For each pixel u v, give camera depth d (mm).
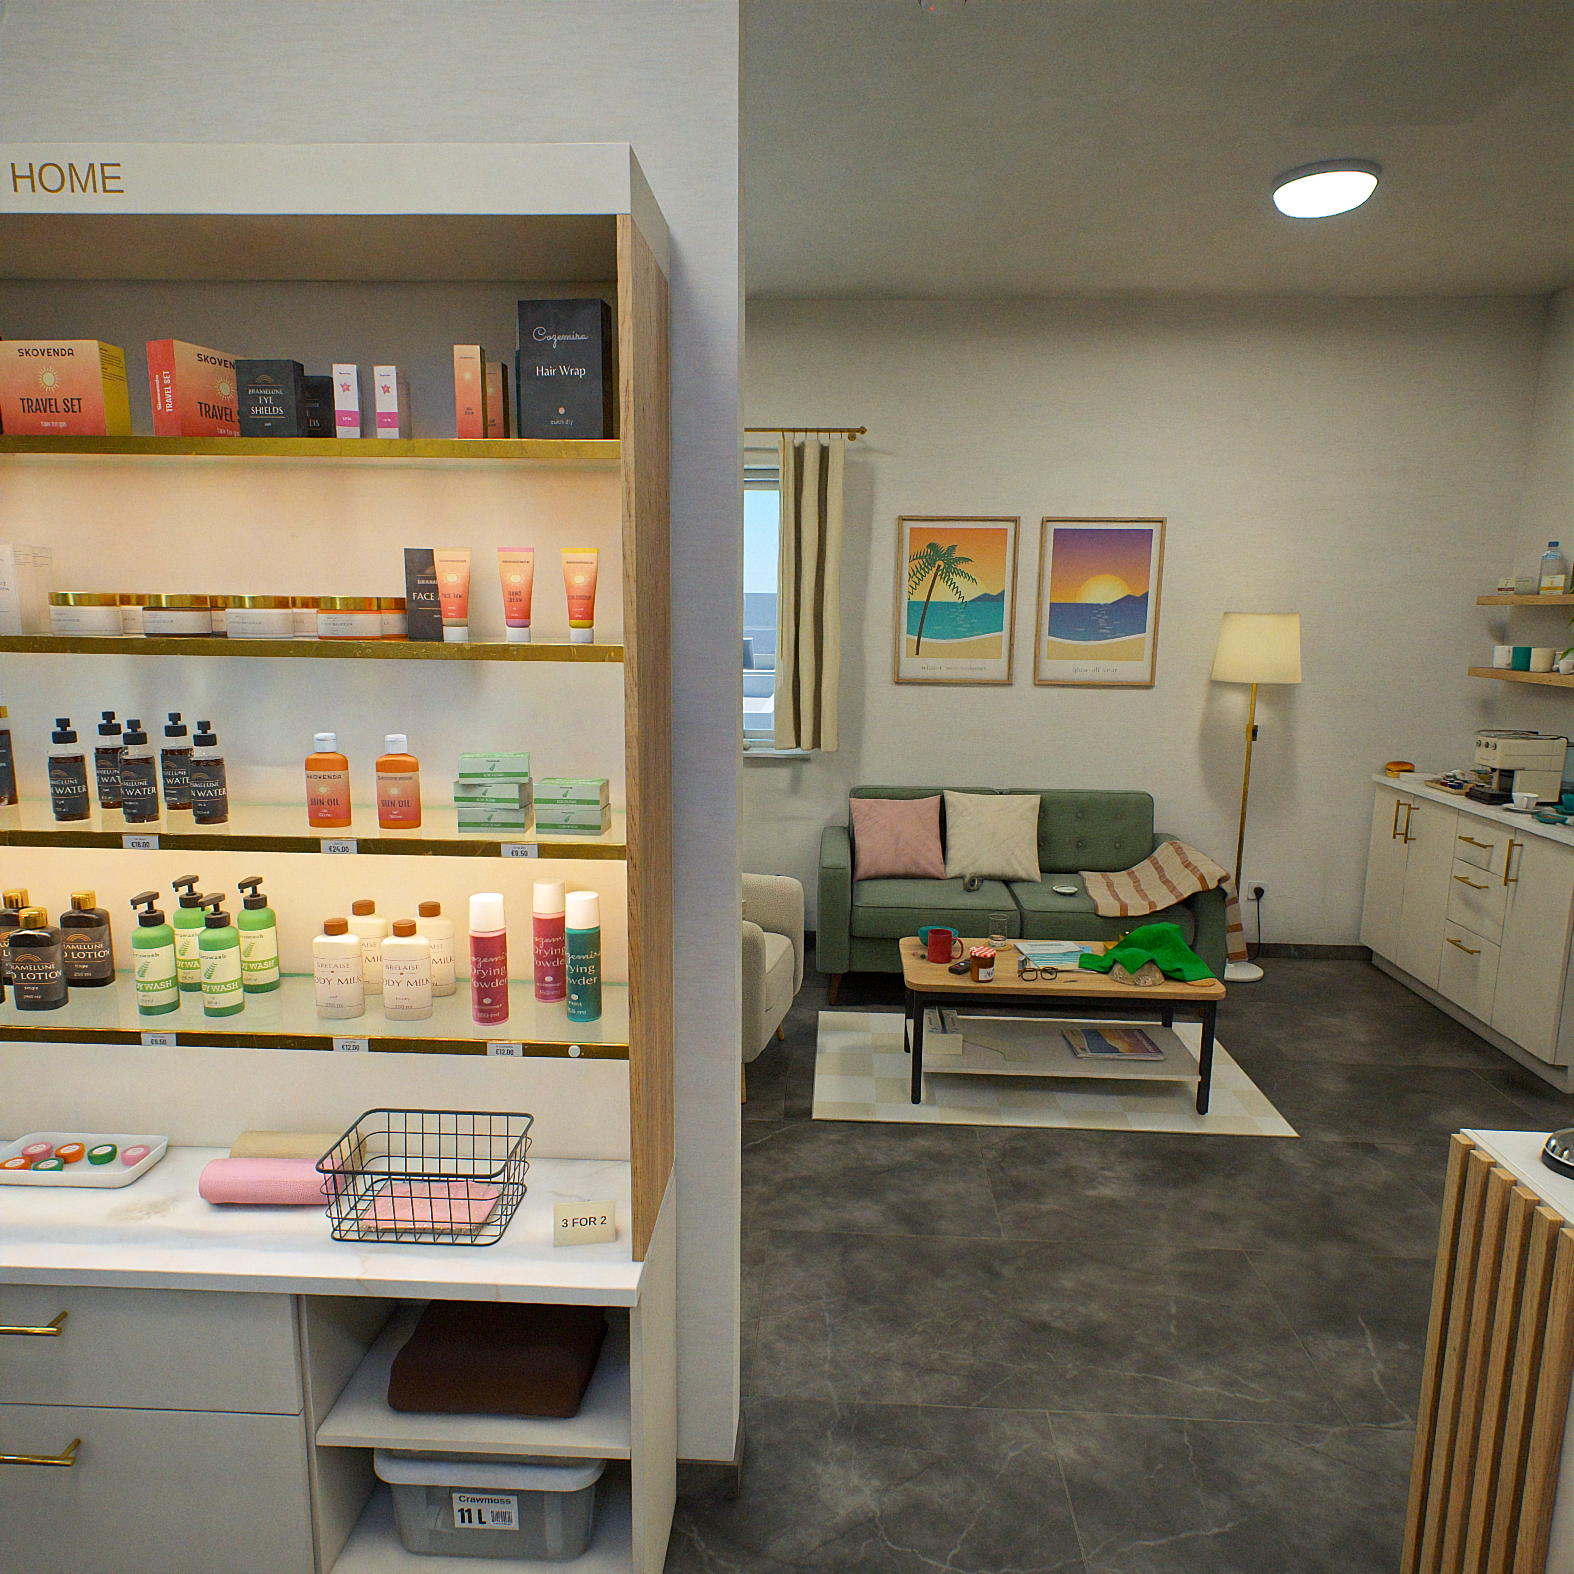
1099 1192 3021
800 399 4755
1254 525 4750
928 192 3454
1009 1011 4356
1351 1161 3213
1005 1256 2719
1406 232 3790
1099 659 4878
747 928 3374
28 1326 1551
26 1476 1637
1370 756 4896
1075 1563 1857
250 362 1468
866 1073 3750
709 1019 1831
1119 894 4406
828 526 4623
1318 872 4998
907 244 3951
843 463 4579
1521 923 3829
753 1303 2525
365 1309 1791
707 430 1666
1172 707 4903
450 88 1602
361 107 1613
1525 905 3809
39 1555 1660
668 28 1573
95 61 1621
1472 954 4054
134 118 1632
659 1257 1712
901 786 4870
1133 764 4956
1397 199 3487
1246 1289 2604
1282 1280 2641
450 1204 1588
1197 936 4232
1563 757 4055
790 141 3087
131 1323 1584
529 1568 1699
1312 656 4833
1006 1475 2040
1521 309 4550
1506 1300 1362
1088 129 2991
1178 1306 2536
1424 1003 4511
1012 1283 2612
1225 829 4986
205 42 1609
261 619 1500
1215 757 4931
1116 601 4830
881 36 2516
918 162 3222
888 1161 3173
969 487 4783
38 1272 1554
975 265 4185
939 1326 2453
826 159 3208
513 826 1551
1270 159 3183
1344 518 4726
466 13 1584
